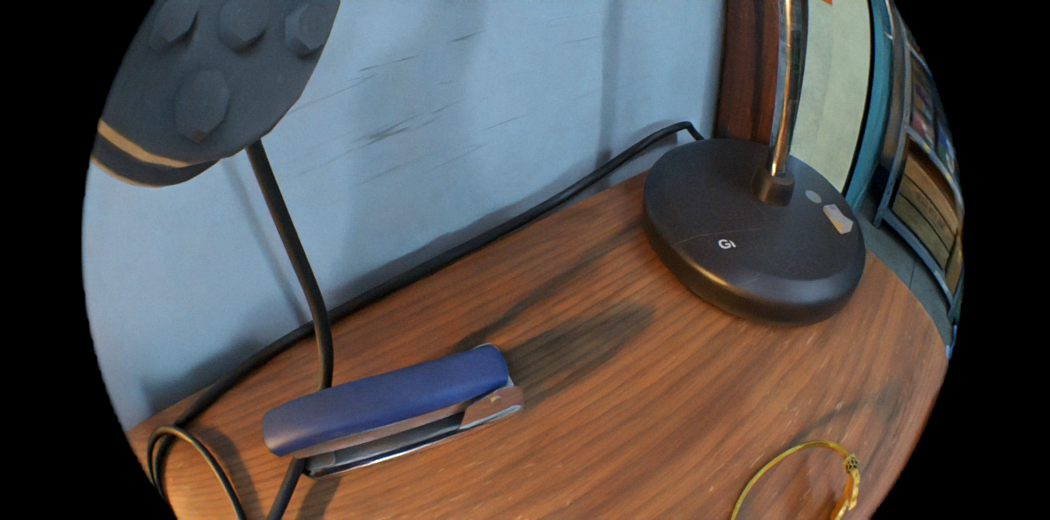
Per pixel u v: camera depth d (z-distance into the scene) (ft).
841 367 0.452
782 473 0.364
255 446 0.440
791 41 0.452
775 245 0.550
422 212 0.695
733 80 0.911
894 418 0.334
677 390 0.489
